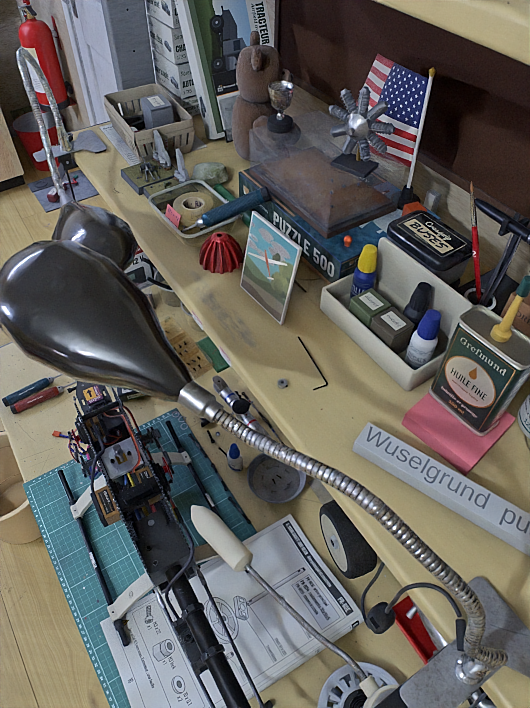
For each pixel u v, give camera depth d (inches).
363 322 21.33
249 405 36.60
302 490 34.46
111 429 29.40
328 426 19.36
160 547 23.03
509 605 15.24
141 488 23.01
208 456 36.04
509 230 21.18
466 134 26.79
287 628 27.90
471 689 13.64
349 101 20.99
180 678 26.44
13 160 103.68
